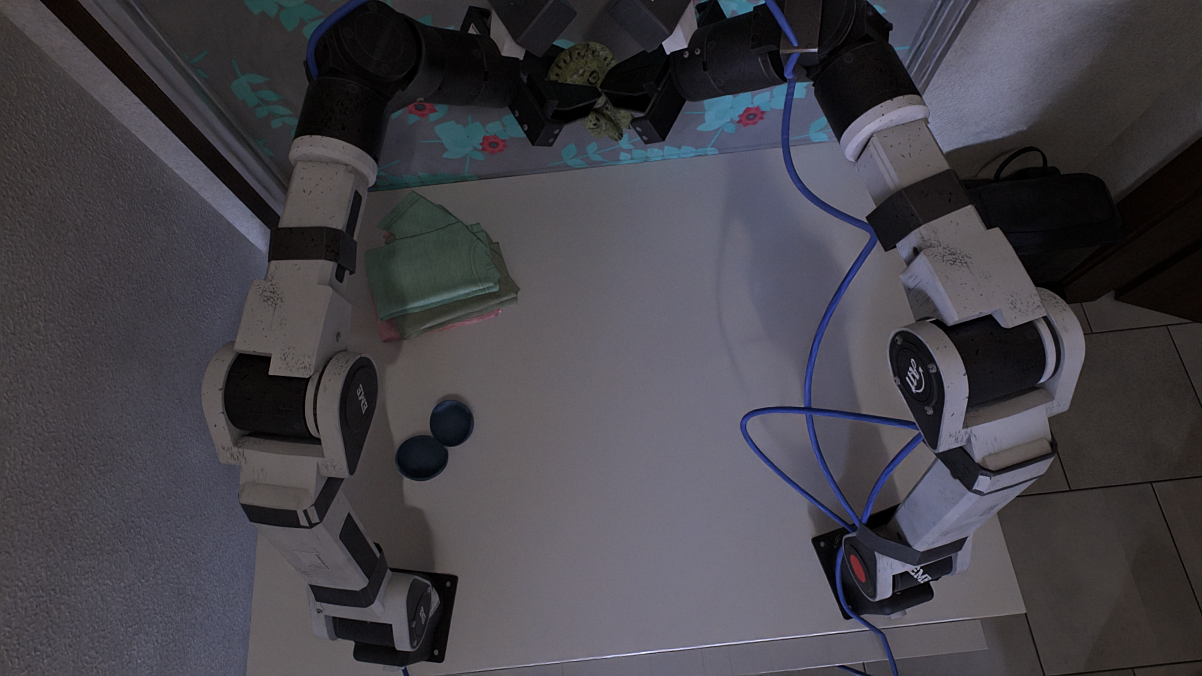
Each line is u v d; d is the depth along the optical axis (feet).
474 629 2.418
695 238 2.940
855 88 1.453
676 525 2.516
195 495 3.500
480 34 1.953
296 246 1.440
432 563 2.504
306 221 1.461
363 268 2.955
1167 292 4.877
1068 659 4.338
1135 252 4.367
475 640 2.405
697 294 2.845
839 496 1.862
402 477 2.622
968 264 1.328
